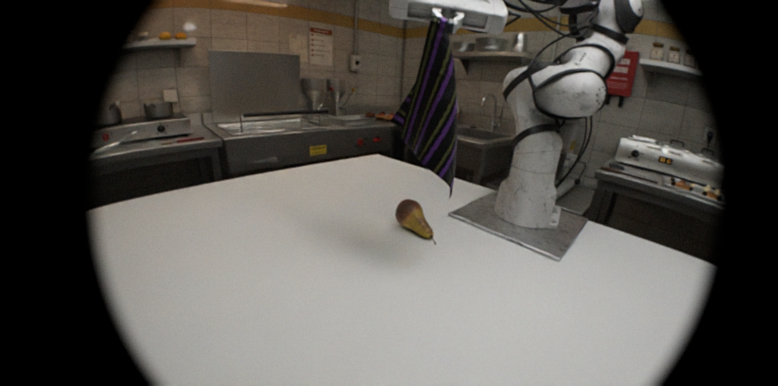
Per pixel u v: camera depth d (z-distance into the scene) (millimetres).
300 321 386
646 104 1580
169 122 1375
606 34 629
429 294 459
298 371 313
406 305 432
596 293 475
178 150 1282
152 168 1725
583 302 453
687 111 1412
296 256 532
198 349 319
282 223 649
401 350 354
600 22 652
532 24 1968
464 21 456
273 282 457
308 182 921
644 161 1416
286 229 625
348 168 1099
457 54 2157
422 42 2736
